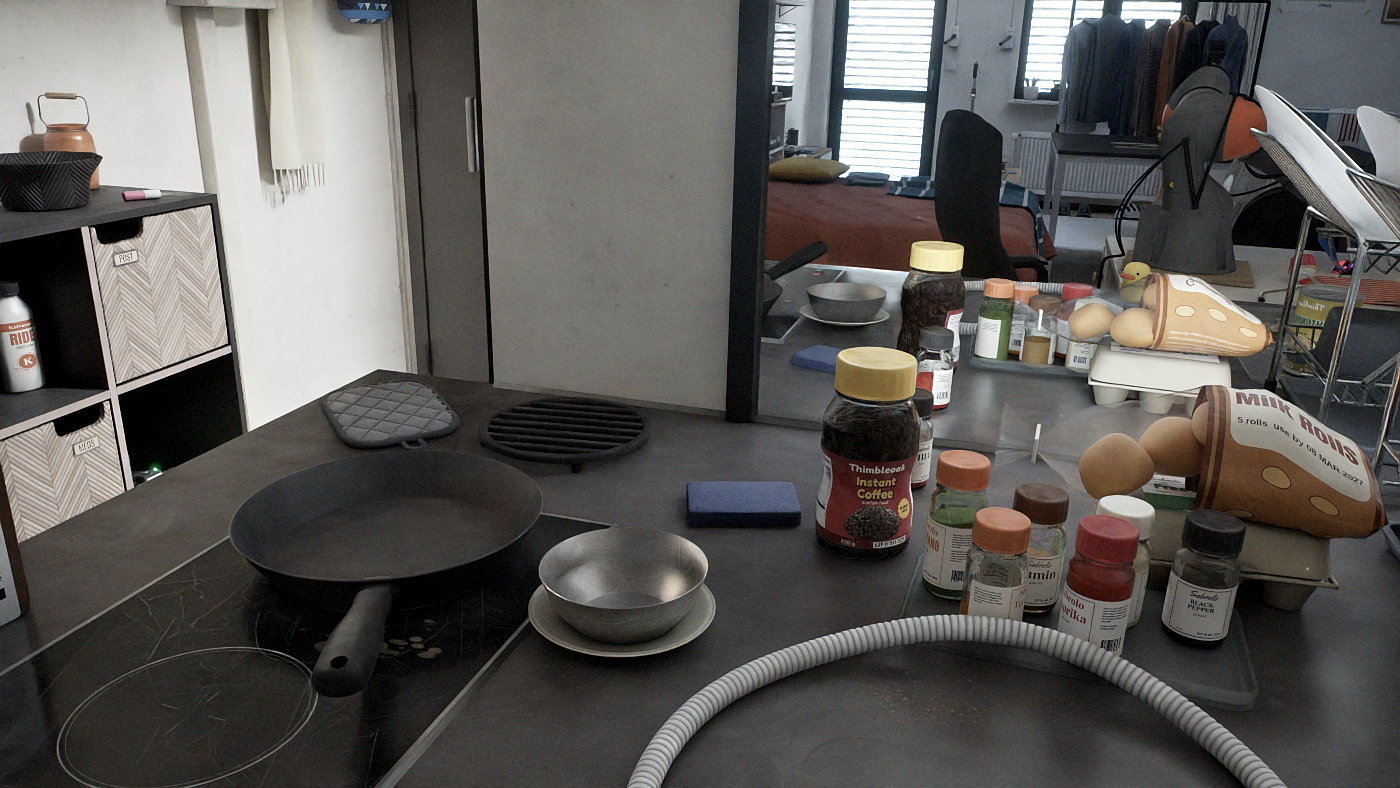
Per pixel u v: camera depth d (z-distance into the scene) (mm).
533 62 1123
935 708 670
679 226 1131
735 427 1144
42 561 824
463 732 636
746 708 665
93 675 674
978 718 661
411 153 3253
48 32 2101
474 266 3318
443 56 3125
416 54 3149
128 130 2316
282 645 712
